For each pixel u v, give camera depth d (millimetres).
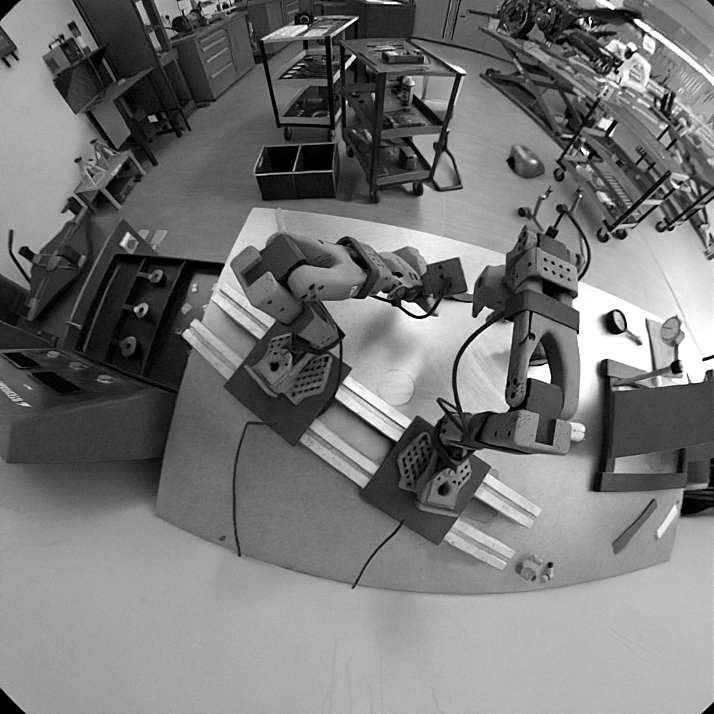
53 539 180
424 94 1785
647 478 398
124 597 173
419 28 2588
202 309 577
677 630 133
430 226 1616
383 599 347
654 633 150
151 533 335
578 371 181
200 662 138
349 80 2190
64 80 735
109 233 913
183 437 433
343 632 250
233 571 330
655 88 1814
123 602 165
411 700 142
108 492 387
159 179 1751
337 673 175
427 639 249
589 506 410
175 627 170
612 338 506
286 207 1634
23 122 667
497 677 165
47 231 1279
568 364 183
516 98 2196
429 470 337
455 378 227
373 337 490
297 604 294
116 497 387
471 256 542
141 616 160
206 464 423
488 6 1919
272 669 161
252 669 154
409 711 127
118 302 580
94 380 361
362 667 189
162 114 1734
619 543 379
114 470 499
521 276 210
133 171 1810
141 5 859
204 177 1732
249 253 195
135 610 164
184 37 1305
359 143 1462
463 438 218
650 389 351
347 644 227
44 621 80
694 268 1757
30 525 169
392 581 381
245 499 411
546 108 1903
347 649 218
